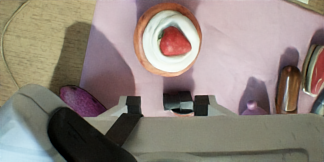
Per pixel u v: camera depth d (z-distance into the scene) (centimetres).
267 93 50.5
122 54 44.3
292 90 48.0
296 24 49.6
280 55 49.8
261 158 18.6
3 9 39.7
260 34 48.4
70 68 43.1
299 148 18.8
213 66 47.6
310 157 17.9
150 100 46.3
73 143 9.8
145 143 19.6
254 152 18.8
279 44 49.5
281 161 18.2
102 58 43.8
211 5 45.9
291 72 47.8
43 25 41.3
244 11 47.2
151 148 19.2
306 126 20.6
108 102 45.0
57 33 41.9
